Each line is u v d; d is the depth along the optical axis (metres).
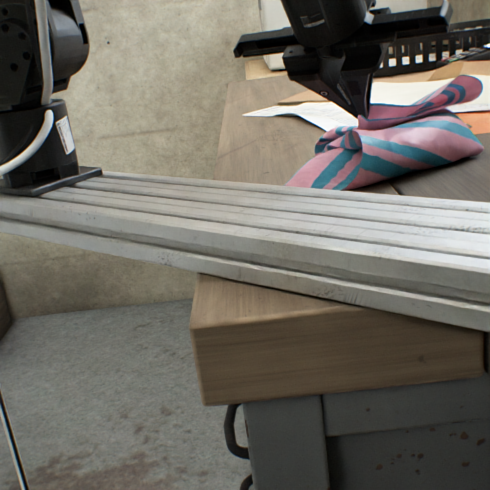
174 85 2.031
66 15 0.508
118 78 2.022
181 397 1.683
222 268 0.380
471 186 0.497
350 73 0.495
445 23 0.462
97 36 1.981
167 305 2.237
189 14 1.962
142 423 1.595
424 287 0.305
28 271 2.231
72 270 2.232
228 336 0.334
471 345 0.337
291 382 0.343
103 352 1.970
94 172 0.545
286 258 0.346
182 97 2.043
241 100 1.138
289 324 0.332
